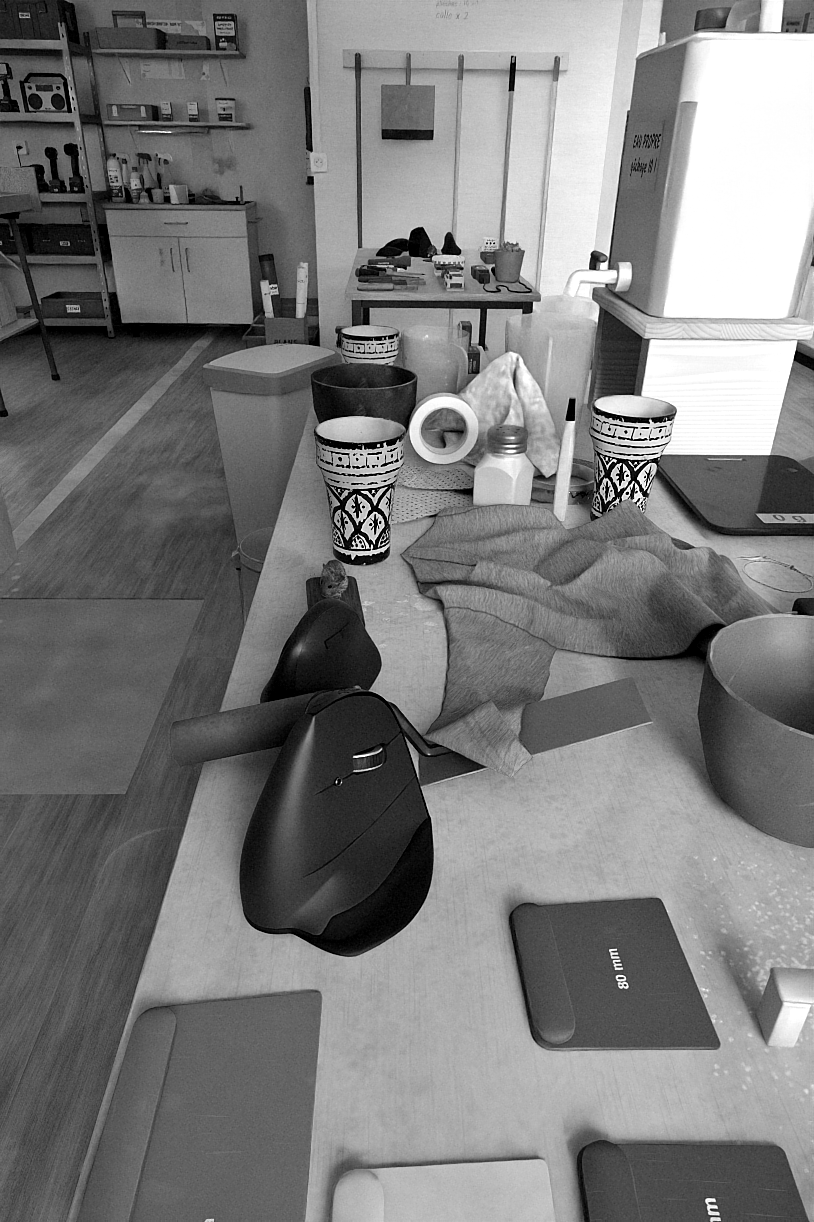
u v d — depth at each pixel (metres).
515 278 2.327
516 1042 0.347
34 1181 0.999
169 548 2.574
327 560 0.751
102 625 2.166
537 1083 0.332
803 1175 0.303
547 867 0.432
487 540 0.761
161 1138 0.310
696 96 0.815
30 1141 1.039
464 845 0.445
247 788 0.483
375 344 1.058
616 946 0.387
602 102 3.844
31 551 2.543
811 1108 0.325
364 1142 0.312
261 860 0.385
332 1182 0.300
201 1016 0.354
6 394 4.132
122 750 1.720
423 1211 0.290
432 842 0.444
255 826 0.388
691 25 4.778
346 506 0.708
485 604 0.650
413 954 0.385
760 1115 0.322
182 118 5.136
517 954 0.383
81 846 1.477
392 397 0.961
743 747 0.421
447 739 0.486
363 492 0.698
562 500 0.817
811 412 4.019
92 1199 0.287
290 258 5.549
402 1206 0.291
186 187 5.002
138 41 4.744
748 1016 0.359
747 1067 0.339
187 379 4.442
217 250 5.090
